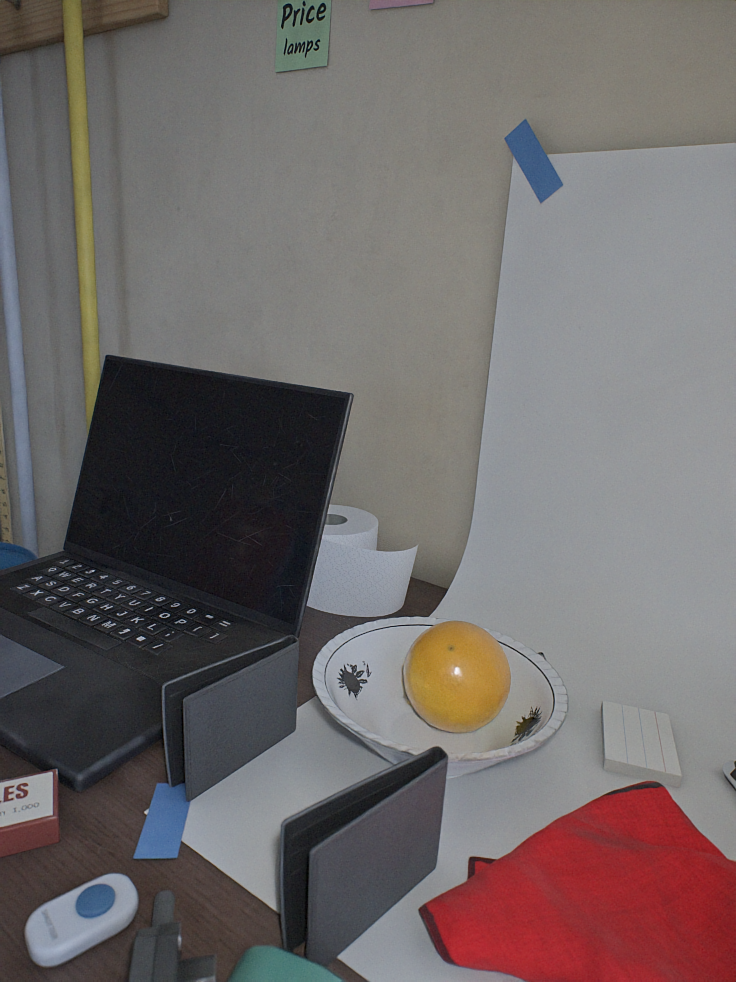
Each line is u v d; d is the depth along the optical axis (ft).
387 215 2.413
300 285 2.700
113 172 3.208
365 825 1.093
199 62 2.773
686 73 1.815
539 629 2.147
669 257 1.865
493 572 2.316
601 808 1.409
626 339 1.971
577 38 1.950
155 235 3.129
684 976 1.066
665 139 1.872
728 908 1.151
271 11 2.526
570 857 1.284
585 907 1.177
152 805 1.408
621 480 2.059
